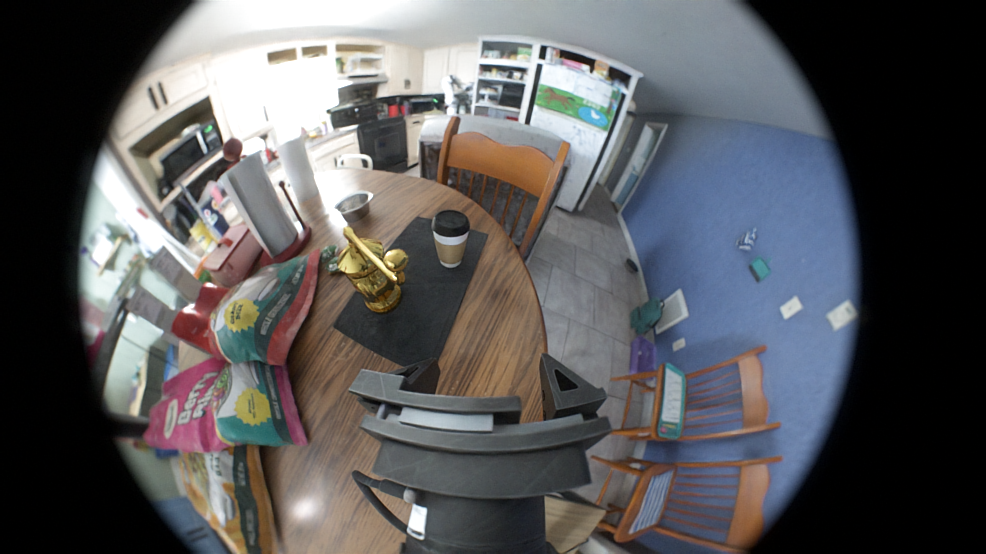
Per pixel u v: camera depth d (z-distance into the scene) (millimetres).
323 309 276
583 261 1541
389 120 1521
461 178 826
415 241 397
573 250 1617
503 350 275
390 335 267
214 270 152
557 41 589
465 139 494
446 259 330
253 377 116
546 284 1326
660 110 821
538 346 282
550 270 1418
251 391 102
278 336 172
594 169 1672
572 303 1242
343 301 293
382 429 51
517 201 881
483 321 303
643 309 1052
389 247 380
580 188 1729
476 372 251
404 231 415
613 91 716
